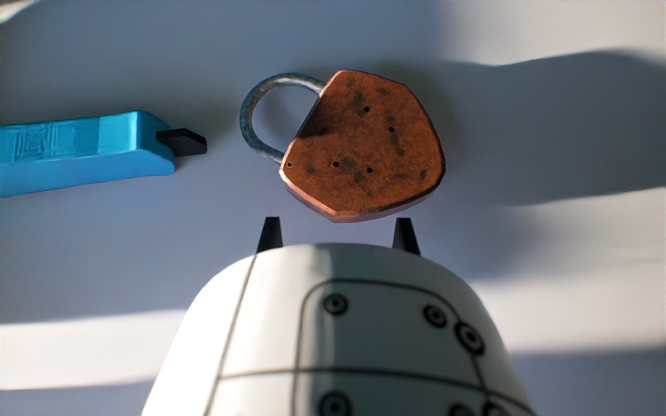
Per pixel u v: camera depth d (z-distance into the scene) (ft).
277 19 0.648
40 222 0.567
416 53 0.609
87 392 0.492
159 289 0.525
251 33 0.644
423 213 0.531
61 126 0.487
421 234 0.522
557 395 0.454
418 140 0.494
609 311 0.477
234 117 0.597
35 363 0.507
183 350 0.200
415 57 0.607
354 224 0.533
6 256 0.555
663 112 0.550
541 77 0.581
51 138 0.482
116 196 0.571
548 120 0.559
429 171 0.481
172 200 0.563
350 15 0.640
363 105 0.515
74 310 0.525
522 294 0.490
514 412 0.165
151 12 0.672
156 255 0.540
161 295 0.522
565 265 0.497
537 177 0.535
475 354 0.181
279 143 0.579
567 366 0.462
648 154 0.533
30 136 0.481
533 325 0.478
